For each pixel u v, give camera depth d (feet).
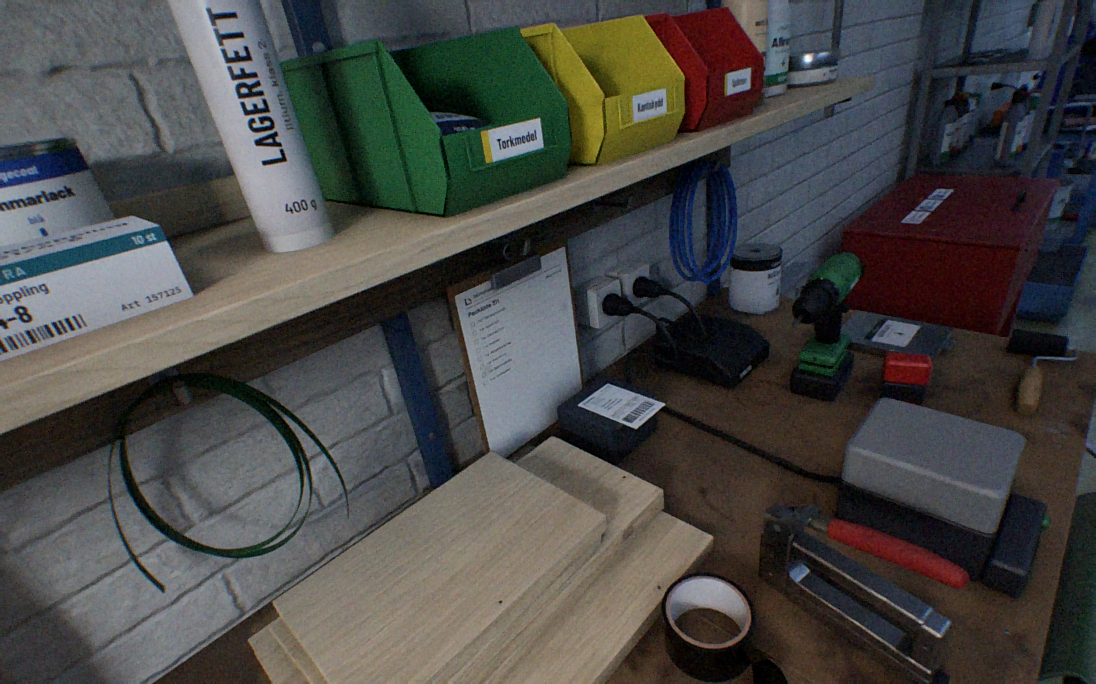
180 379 1.671
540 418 2.950
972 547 1.955
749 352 3.394
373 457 2.560
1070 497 2.288
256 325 1.111
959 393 2.980
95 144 1.605
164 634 2.081
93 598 1.884
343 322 2.151
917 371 2.841
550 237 2.855
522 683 1.822
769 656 1.875
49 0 1.469
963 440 2.069
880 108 6.411
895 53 6.319
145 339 0.982
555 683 1.808
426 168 1.432
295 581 2.426
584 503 2.102
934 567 1.524
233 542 2.184
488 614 1.731
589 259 3.324
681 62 2.136
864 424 2.220
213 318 1.052
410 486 2.760
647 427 2.942
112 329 1.031
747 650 1.771
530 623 1.874
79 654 1.895
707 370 3.322
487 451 2.721
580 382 3.126
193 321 1.030
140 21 1.609
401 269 1.317
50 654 1.834
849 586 1.778
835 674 1.792
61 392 0.916
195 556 2.093
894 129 6.984
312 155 1.838
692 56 2.098
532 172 1.613
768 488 2.547
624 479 2.413
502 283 2.475
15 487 1.664
